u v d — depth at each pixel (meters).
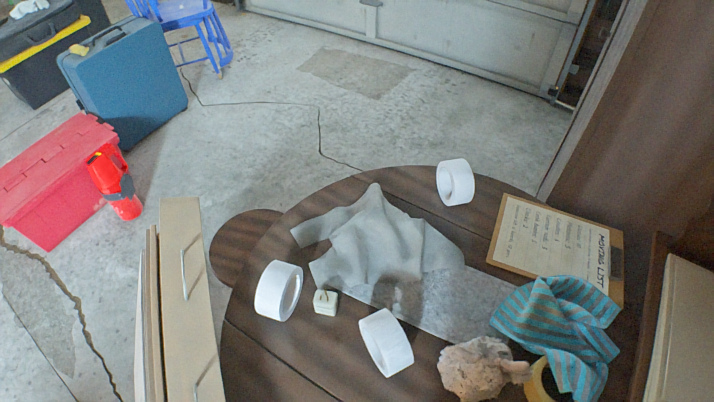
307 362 0.672
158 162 2.058
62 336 1.411
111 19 3.427
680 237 0.743
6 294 1.524
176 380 0.552
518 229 0.849
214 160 2.057
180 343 0.594
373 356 0.662
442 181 0.914
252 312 0.735
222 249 1.139
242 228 1.189
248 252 1.131
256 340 0.699
